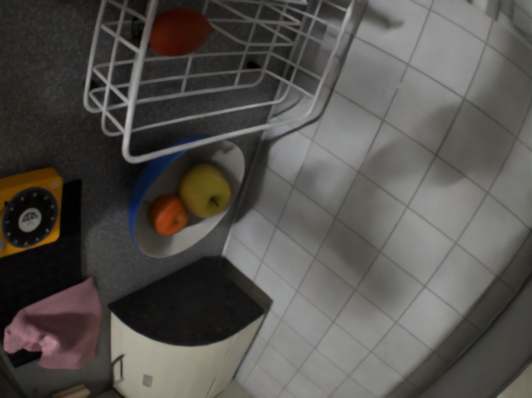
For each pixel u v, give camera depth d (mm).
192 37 392
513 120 477
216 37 538
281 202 802
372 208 677
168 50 397
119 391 905
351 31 606
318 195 741
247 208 866
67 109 424
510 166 500
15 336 506
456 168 562
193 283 828
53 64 371
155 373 777
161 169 507
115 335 757
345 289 759
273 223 830
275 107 747
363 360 776
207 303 798
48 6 312
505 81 467
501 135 498
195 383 835
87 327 672
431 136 575
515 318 442
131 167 569
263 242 864
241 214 883
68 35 363
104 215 581
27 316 534
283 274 853
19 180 401
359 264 724
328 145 698
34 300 540
